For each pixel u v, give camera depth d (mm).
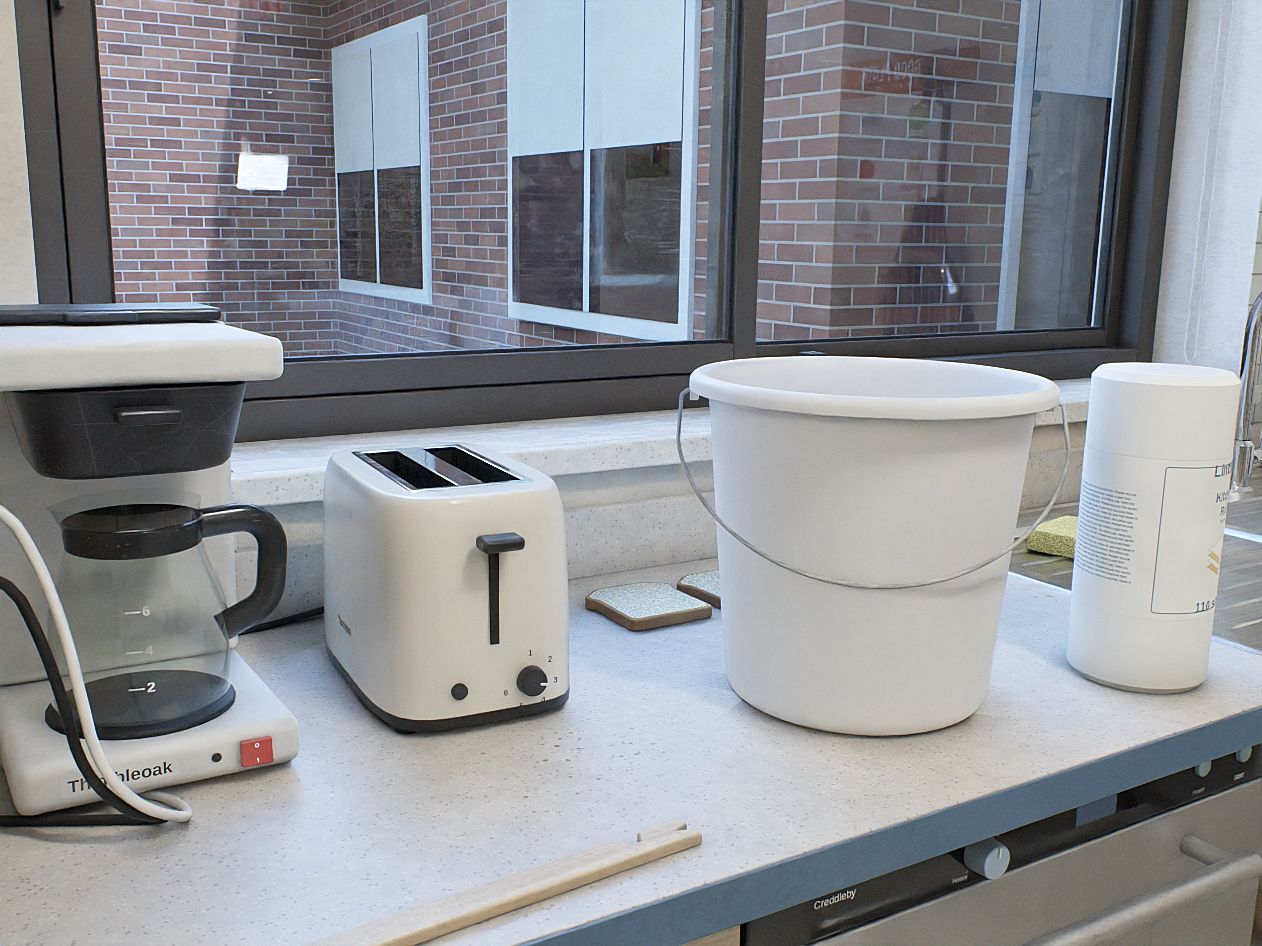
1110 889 1024
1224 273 2015
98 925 689
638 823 816
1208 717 1010
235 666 980
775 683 972
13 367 750
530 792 858
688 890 737
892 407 860
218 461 845
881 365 1133
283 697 1023
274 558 925
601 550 1389
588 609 1269
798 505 919
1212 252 2029
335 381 1385
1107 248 2111
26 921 692
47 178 1193
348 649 1027
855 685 940
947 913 917
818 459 901
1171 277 2098
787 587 942
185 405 814
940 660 941
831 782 881
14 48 1017
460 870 753
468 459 1103
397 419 1428
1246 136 1961
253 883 735
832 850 792
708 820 822
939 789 873
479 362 1474
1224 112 1989
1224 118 1990
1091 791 929
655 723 981
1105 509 1053
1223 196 2004
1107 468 1048
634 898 725
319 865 757
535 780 877
